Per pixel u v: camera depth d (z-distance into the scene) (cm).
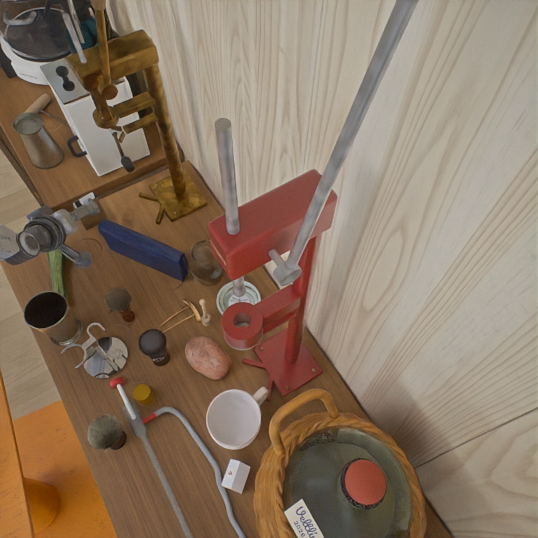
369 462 59.8
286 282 54.0
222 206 127.0
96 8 74.7
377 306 74.4
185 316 112.8
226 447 94.5
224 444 92.7
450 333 60.5
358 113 36.9
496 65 37.7
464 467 75.8
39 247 94.6
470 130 42.6
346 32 50.8
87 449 100.3
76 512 172.8
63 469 178.7
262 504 77.1
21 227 224.5
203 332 111.1
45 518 165.7
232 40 75.0
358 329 85.5
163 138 108.4
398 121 49.9
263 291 115.6
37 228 95.0
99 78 87.0
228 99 87.6
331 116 60.3
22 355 198.3
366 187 60.9
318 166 69.4
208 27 80.6
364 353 88.6
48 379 194.0
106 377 105.7
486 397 60.7
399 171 53.6
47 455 180.8
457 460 76.7
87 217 119.8
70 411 103.6
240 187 105.8
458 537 92.7
